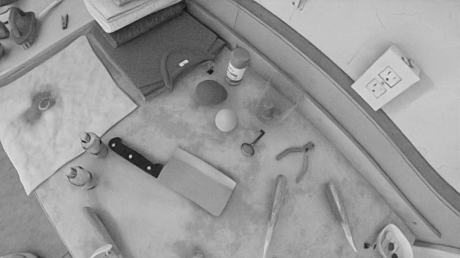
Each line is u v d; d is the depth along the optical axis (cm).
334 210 45.7
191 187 43.5
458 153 29.9
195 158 46.1
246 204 44.9
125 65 50.2
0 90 45.0
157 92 51.3
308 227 44.5
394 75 29.0
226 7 53.0
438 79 26.3
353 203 48.3
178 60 54.0
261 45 53.6
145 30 51.2
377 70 31.1
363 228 45.9
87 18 57.8
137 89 50.4
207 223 42.1
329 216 46.2
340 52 38.4
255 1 45.2
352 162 52.0
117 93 50.1
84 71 51.2
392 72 29.0
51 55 54.6
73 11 58.6
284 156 50.6
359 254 43.1
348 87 41.2
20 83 46.5
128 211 40.5
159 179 43.1
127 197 41.5
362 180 51.3
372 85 33.5
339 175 50.8
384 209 48.8
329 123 50.5
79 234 36.5
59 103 46.6
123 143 45.9
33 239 100.2
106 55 53.1
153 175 42.6
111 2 43.8
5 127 41.3
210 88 48.1
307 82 50.2
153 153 46.2
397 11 25.4
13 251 96.1
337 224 45.6
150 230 39.7
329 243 43.5
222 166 47.4
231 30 56.7
